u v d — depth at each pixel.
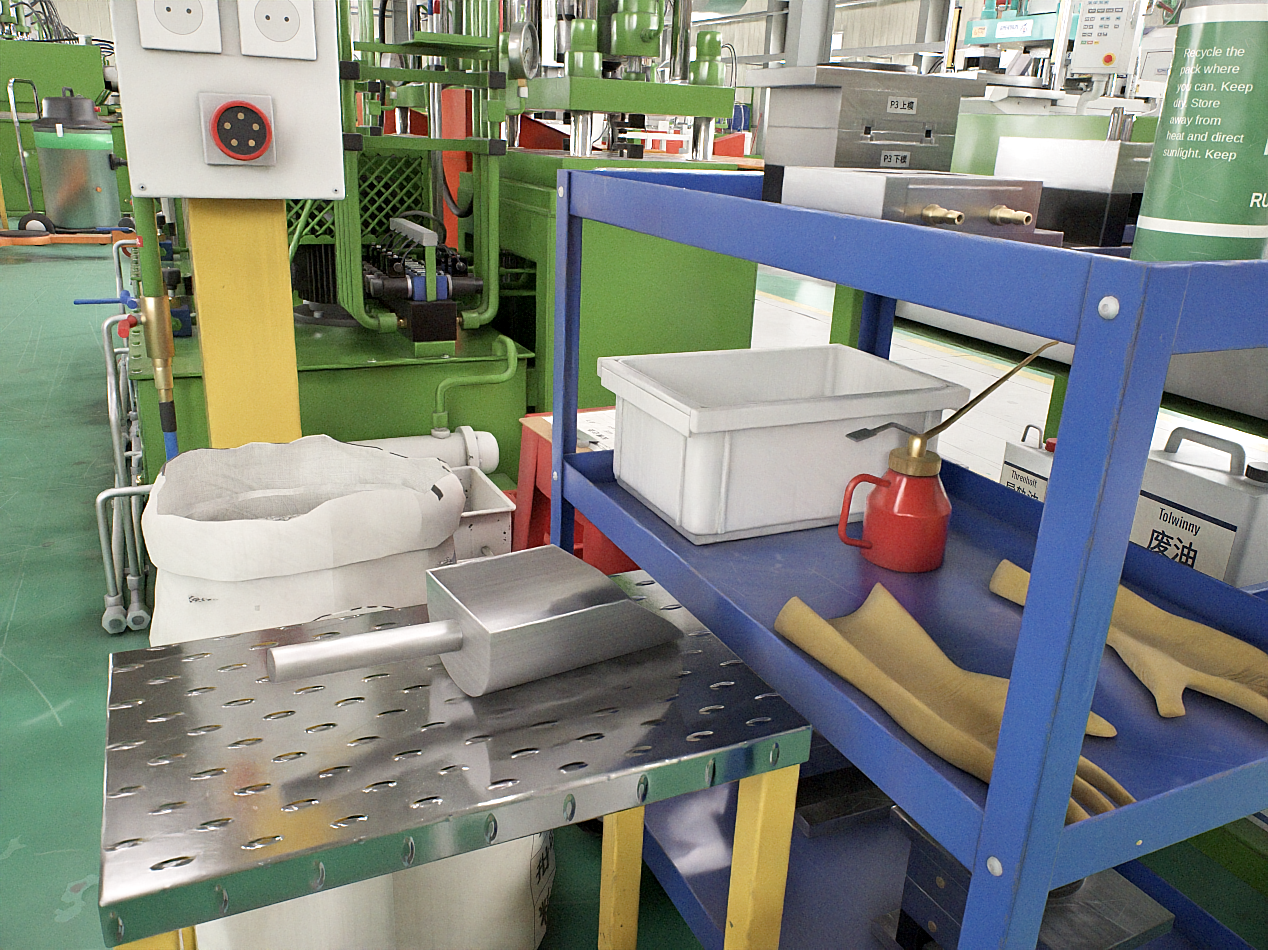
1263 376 1.016
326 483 1.369
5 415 2.858
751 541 1.034
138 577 1.803
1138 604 0.890
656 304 2.098
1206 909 1.212
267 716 0.636
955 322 1.401
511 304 2.508
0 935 1.090
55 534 2.096
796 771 0.671
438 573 0.705
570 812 0.591
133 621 1.716
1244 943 0.909
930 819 0.613
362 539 1.132
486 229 2.011
